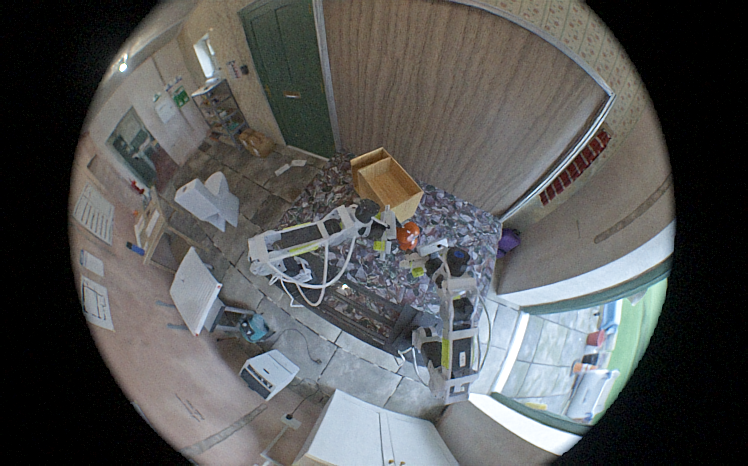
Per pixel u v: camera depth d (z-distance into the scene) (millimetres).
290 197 2050
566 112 325
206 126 2712
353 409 883
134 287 502
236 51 1099
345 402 950
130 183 1274
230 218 1757
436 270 467
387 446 500
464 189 980
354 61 627
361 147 1126
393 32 449
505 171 724
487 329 1356
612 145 351
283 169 2261
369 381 1181
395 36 462
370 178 949
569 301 814
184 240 1476
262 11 669
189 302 921
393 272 856
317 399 1063
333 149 2098
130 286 455
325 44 574
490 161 735
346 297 772
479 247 910
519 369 1071
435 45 435
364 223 534
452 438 596
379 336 690
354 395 1106
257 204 2007
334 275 813
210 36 845
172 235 1761
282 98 1658
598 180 559
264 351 1255
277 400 836
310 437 504
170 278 1156
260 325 1215
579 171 625
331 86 793
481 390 1038
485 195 922
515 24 209
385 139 975
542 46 210
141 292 563
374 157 949
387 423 788
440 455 400
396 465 315
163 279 1014
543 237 1138
